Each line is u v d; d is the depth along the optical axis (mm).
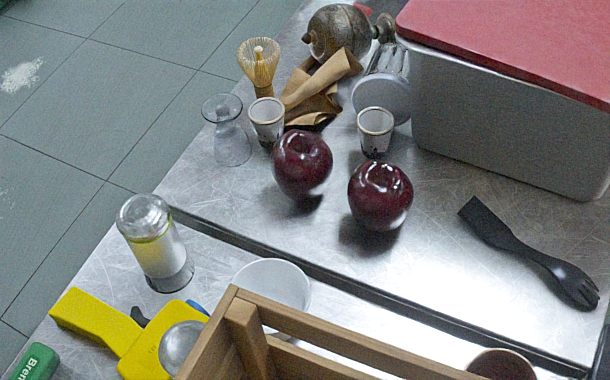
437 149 819
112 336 628
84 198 1940
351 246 759
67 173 2012
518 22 671
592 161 689
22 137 2137
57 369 643
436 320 712
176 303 643
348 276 735
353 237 767
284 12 2437
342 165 838
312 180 748
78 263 1790
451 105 737
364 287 733
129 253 731
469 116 737
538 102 661
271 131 830
